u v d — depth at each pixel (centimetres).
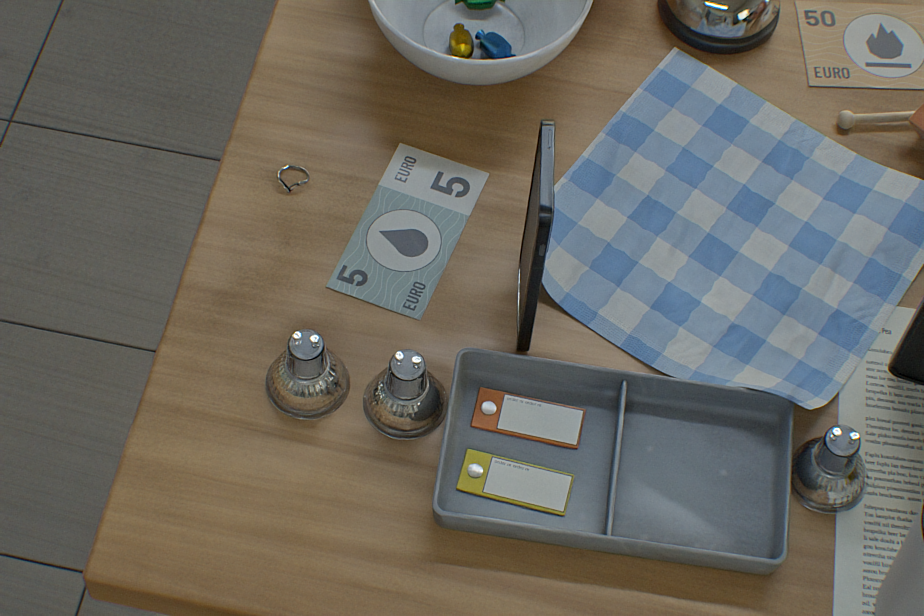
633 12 117.0
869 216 108.2
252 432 98.3
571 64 114.2
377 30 114.7
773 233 107.8
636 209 108.1
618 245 106.6
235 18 238.1
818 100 113.9
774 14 114.8
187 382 99.8
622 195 108.6
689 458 98.7
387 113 111.1
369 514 96.1
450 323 103.0
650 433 99.4
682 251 106.6
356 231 105.9
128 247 217.1
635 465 98.2
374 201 107.2
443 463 95.3
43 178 221.9
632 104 112.6
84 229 218.1
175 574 93.4
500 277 104.9
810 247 107.4
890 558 96.4
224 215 106.1
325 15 115.2
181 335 101.4
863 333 104.1
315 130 110.0
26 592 191.8
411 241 105.8
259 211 106.4
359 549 94.9
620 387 100.1
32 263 214.9
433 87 112.4
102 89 230.2
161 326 211.2
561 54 114.6
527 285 95.3
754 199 109.1
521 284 102.6
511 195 108.2
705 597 94.6
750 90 114.0
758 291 105.4
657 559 95.1
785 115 112.9
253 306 102.8
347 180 108.1
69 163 223.4
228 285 103.5
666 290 105.0
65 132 226.3
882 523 97.5
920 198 108.5
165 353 100.7
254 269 104.2
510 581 94.4
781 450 98.4
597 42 115.3
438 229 106.4
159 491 96.0
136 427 98.0
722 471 98.3
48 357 208.0
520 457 98.1
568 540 94.3
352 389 100.2
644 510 96.8
